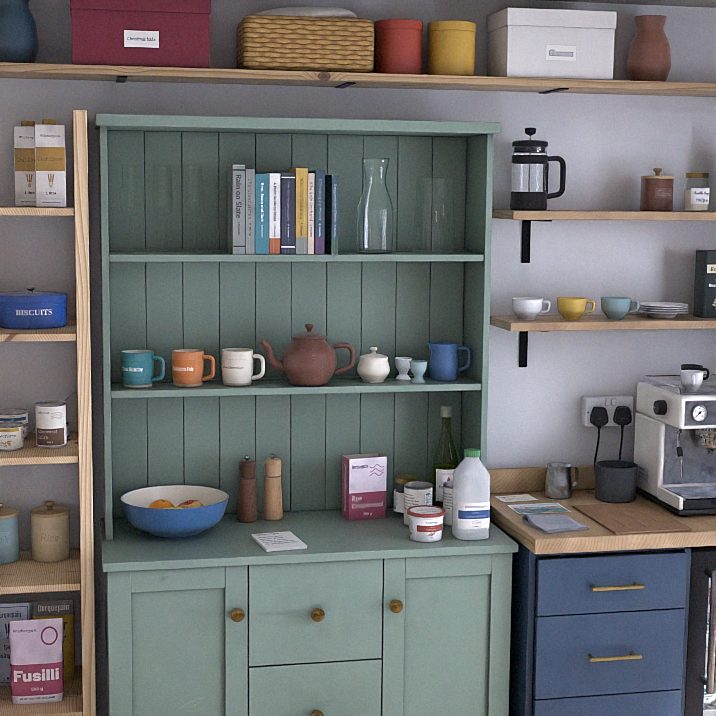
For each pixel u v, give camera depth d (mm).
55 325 3294
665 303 3800
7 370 3502
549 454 3847
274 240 3395
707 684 3438
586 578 3360
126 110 3482
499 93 3683
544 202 3597
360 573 3292
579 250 3789
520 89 3607
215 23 3501
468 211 3645
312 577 3268
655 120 3787
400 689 3352
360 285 3633
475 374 3604
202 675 3249
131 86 3477
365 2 3576
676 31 3767
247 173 3358
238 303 3570
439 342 3640
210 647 3244
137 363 3382
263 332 3594
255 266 3569
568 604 3358
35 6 3403
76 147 3120
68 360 3531
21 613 3475
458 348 3612
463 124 3417
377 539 3387
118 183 3466
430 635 3359
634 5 3732
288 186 3382
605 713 3418
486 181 3481
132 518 3344
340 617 3295
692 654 3478
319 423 3657
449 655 3377
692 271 3868
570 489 3730
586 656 3387
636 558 3381
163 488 3548
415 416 3712
